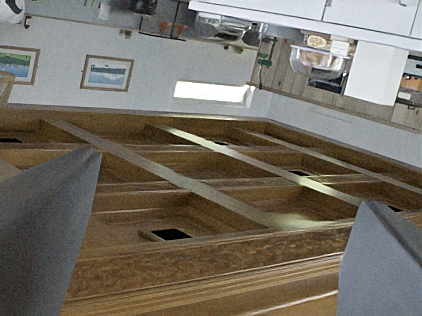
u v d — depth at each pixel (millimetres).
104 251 3635
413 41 1974
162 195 5450
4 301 53
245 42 9333
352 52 2441
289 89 5858
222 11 2582
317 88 5612
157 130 8479
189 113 9451
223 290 3333
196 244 3820
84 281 2985
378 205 82
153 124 8644
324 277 3887
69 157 76
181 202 5630
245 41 9330
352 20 2139
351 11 2141
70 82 8019
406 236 70
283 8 2356
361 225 83
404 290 64
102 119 8187
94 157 81
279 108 10492
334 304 3866
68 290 2869
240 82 10018
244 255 3786
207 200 5514
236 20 2685
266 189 6353
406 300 63
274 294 3486
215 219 5444
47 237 63
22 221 53
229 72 9787
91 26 7932
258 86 6095
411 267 64
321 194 6595
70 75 7983
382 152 9114
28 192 60
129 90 8671
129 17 8242
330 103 5533
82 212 79
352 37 2140
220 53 9530
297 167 8575
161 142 8371
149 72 8788
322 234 4478
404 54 2150
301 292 3584
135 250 3520
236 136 9646
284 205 6504
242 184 6248
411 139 8777
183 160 7314
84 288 2925
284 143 9169
